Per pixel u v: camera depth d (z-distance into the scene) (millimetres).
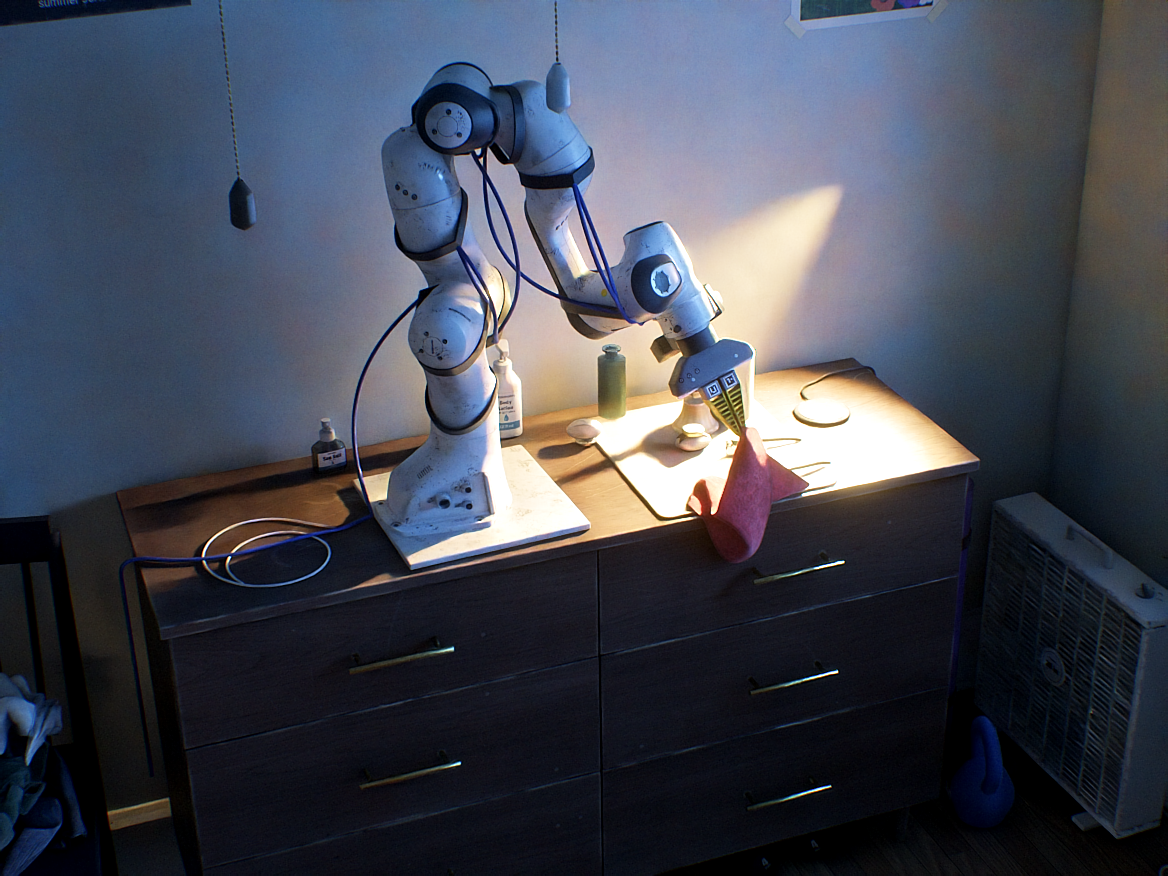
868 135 3339
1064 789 3672
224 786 2872
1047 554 3569
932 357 3609
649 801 3207
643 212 3240
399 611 2851
